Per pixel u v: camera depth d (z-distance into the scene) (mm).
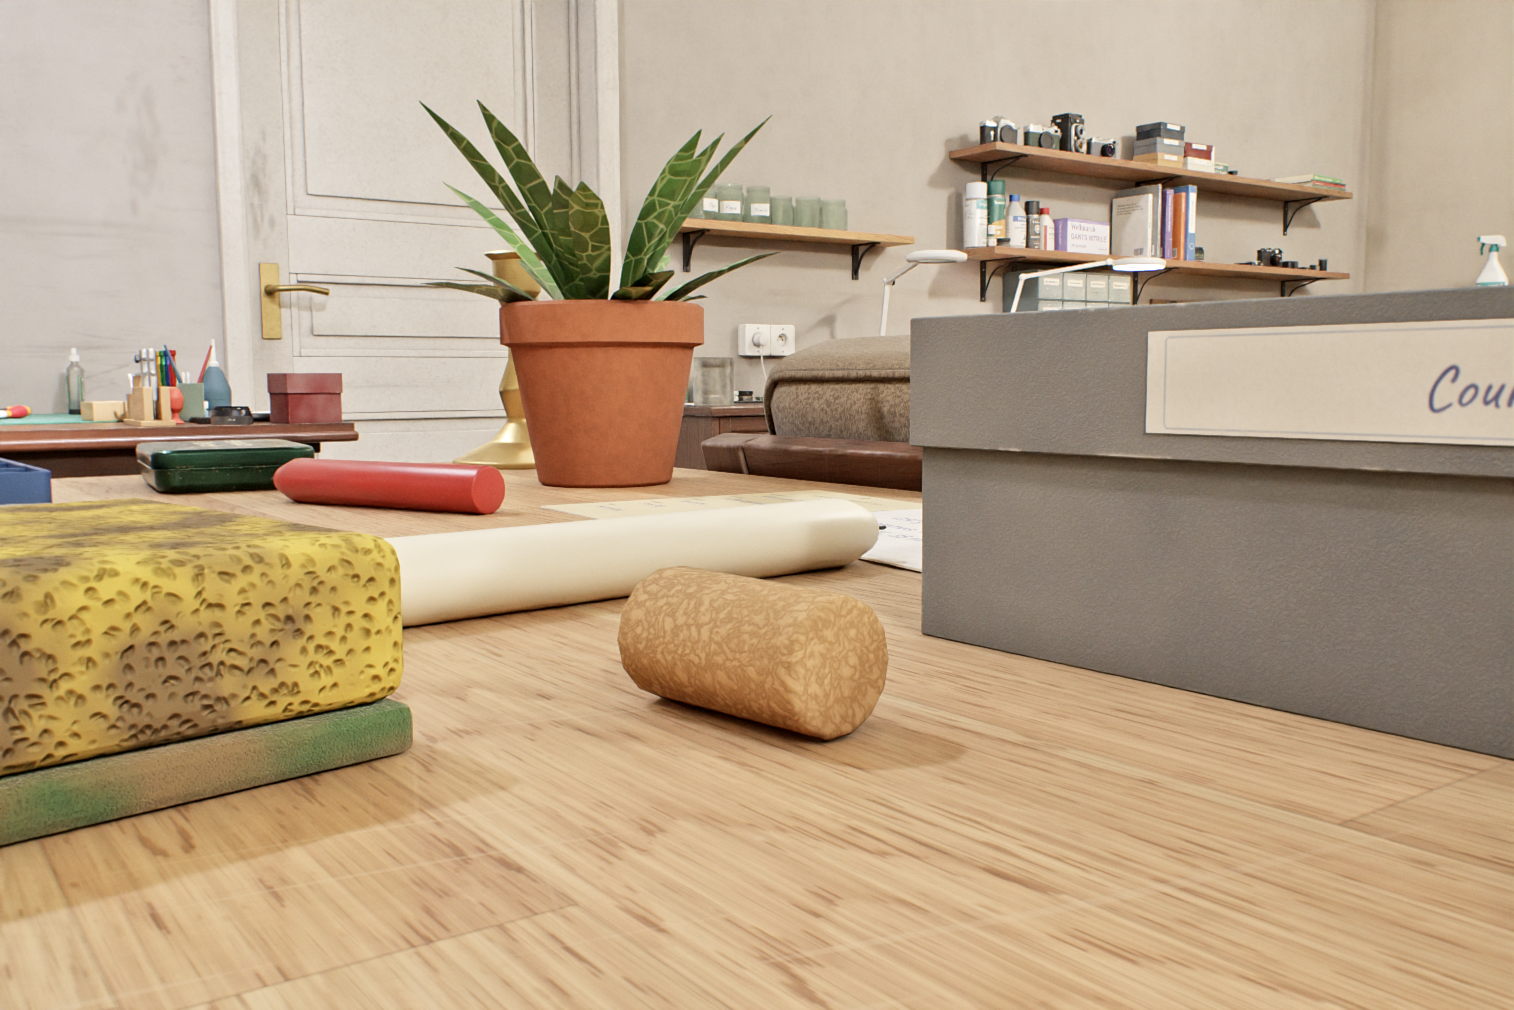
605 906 143
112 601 168
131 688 170
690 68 3437
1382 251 5323
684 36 3419
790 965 128
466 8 3187
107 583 168
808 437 761
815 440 748
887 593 348
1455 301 195
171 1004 121
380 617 195
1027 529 266
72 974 127
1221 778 187
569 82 3355
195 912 142
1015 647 270
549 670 258
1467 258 5053
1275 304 217
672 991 123
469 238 3232
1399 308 201
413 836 165
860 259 3786
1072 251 4198
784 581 369
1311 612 218
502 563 310
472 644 284
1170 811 173
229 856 158
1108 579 251
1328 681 217
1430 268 5171
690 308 686
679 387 698
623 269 684
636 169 3367
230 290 2798
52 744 164
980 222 3961
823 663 202
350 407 3094
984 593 276
